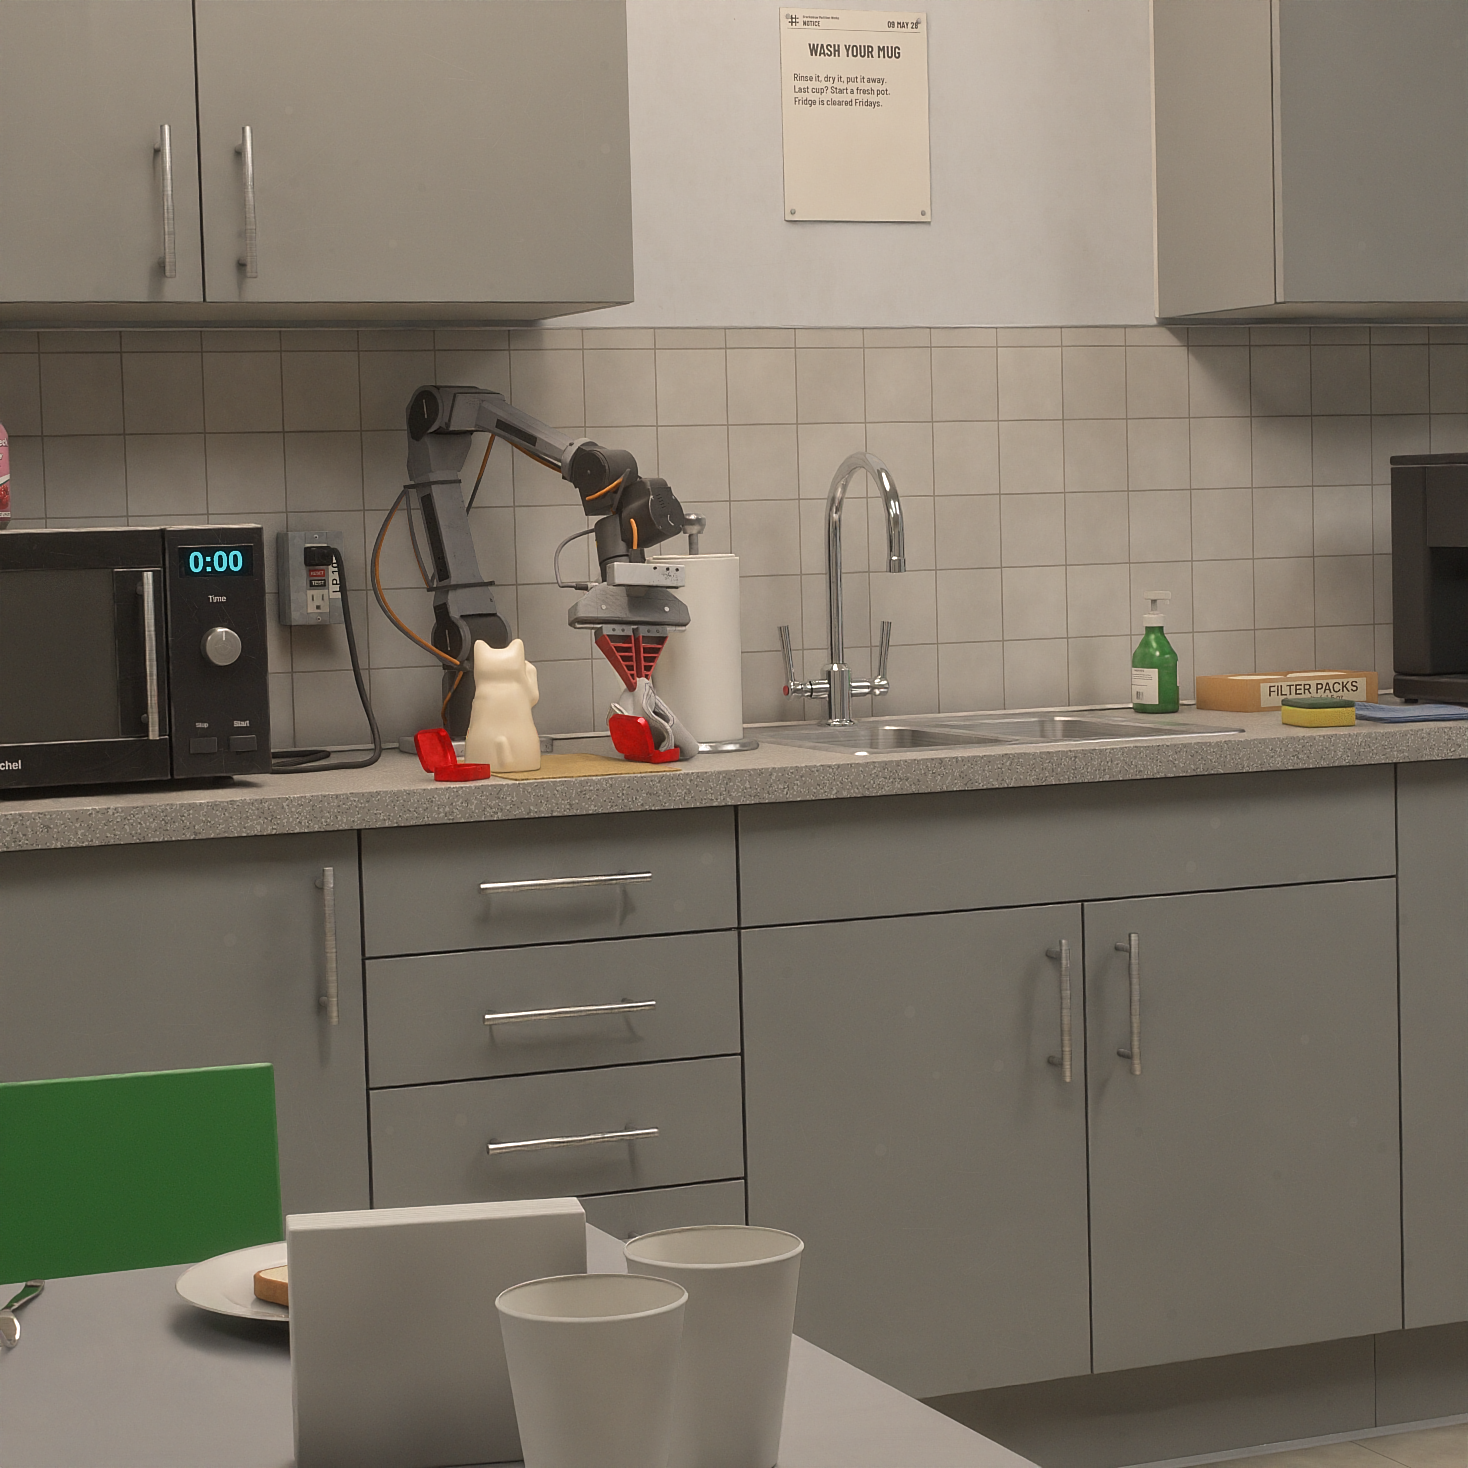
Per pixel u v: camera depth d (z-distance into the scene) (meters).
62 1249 2.409
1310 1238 4.097
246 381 4.107
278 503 4.130
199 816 3.486
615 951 3.719
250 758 3.642
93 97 3.695
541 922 3.683
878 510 4.452
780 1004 3.802
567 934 3.696
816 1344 3.840
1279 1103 4.070
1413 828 4.127
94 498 4.041
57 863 3.470
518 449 4.082
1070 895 3.942
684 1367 1.602
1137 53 4.583
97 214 3.703
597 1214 3.726
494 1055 3.669
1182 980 4.008
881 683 4.382
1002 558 4.529
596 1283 1.575
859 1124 3.848
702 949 3.761
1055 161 4.541
